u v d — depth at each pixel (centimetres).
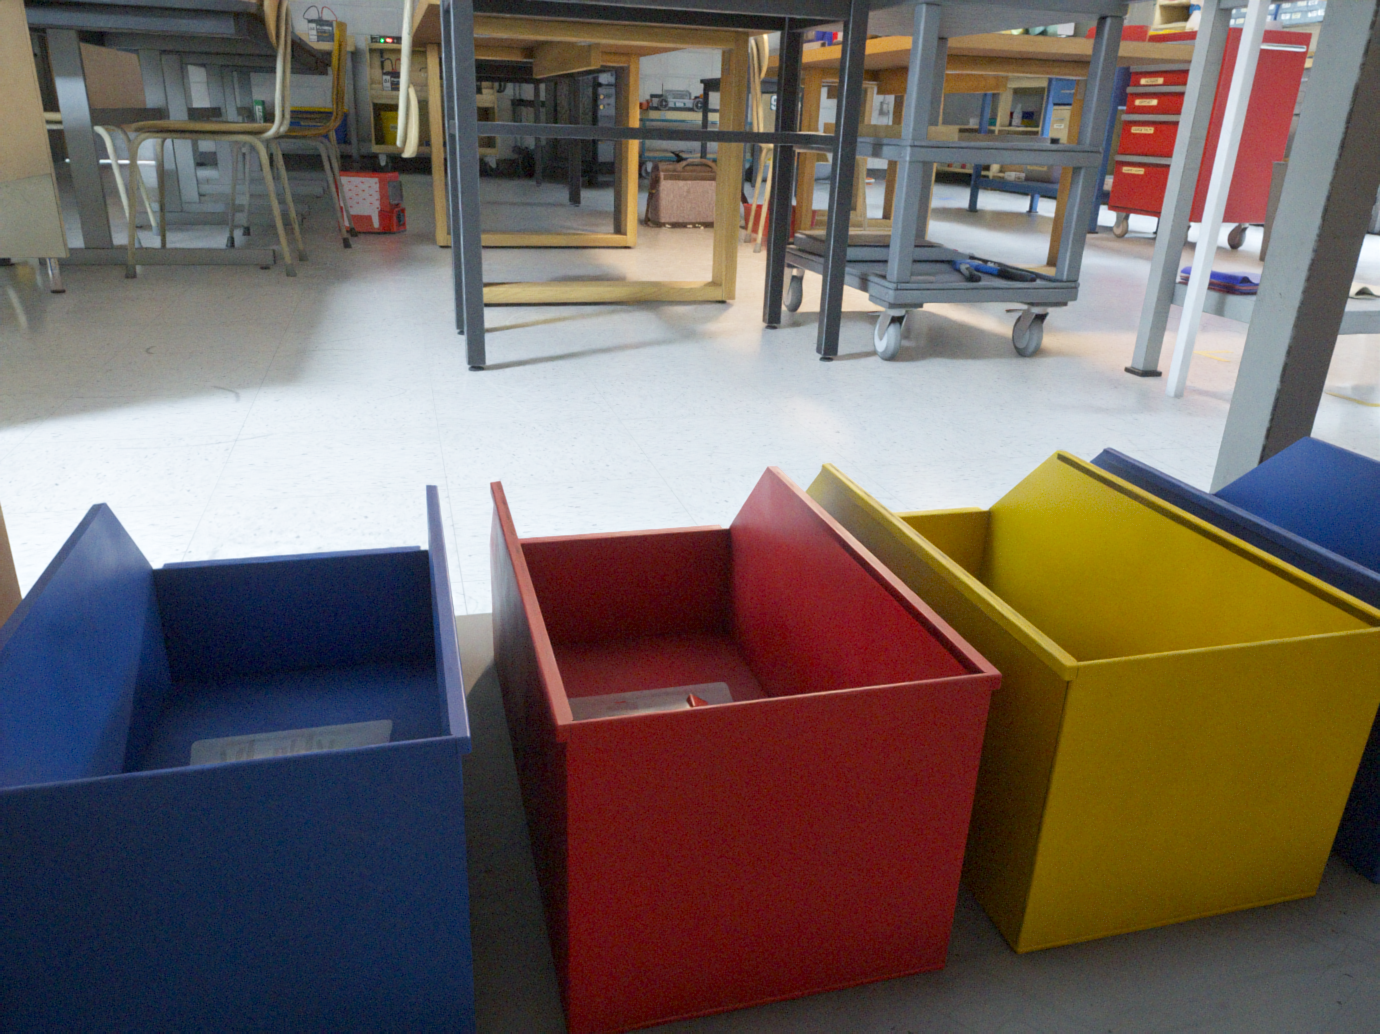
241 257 313.9
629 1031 34.5
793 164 268.0
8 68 232.5
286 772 27.6
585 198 623.6
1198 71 199.0
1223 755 37.2
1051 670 35.0
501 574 48.8
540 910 39.6
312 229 421.2
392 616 55.4
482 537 124.8
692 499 139.8
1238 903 40.7
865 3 196.7
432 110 359.1
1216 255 449.1
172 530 123.5
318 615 54.2
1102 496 52.8
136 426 161.8
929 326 266.4
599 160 726.2
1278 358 69.0
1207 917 40.5
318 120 621.3
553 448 158.8
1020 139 225.0
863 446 165.5
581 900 31.8
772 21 228.4
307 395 182.5
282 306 260.8
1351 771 39.5
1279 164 418.3
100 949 28.0
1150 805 37.2
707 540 58.7
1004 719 38.1
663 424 173.2
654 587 58.9
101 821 26.7
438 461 151.0
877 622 40.6
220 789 27.2
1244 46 181.0
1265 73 438.5
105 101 779.6
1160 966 38.0
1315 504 60.2
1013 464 159.4
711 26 225.4
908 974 37.1
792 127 237.5
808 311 281.0
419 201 563.0
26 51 245.0
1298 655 36.3
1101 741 35.3
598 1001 33.6
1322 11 588.4
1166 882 39.0
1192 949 38.9
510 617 45.4
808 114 420.9
